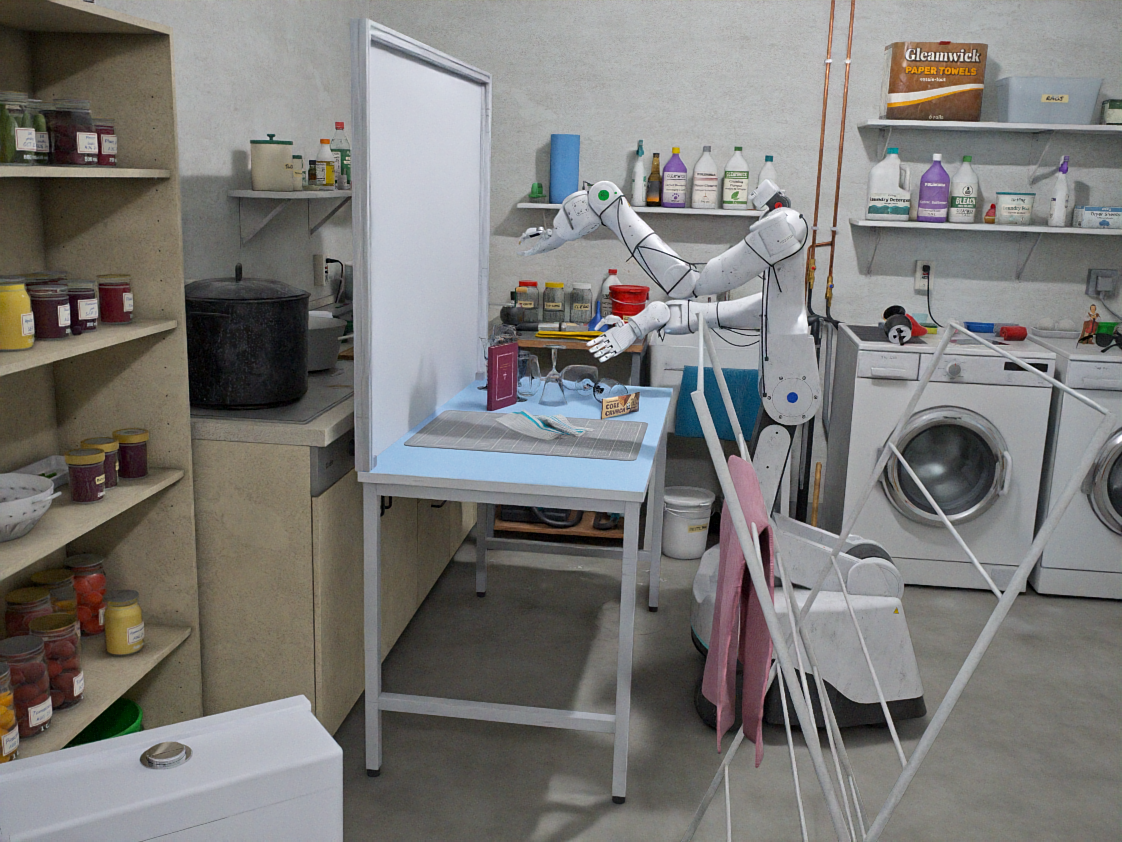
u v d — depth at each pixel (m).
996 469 3.973
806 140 4.519
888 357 3.973
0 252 2.264
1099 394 3.914
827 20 4.412
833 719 2.132
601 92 4.579
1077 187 4.430
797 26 4.431
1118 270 4.477
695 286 2.793
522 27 4.563
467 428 3.016
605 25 4.521
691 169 4.600
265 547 2.554
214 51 3.204
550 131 4.638
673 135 4.580
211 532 2.563
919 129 4.457
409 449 2.781
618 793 2.650
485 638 3.580
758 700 1.555
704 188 4.467
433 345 3.173
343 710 2.797
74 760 1.215
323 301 4.218
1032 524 4.041
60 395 2.487
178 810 1.170
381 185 2.609
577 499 2.509
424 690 3.207
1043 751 2.970
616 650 3.520
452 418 3.133
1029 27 4.327
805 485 4.770
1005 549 4.073
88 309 2.178
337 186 3.892
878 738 3.012
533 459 2.721
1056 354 4.039
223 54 3.264
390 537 3.153
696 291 2.796
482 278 3.699
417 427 3.023
